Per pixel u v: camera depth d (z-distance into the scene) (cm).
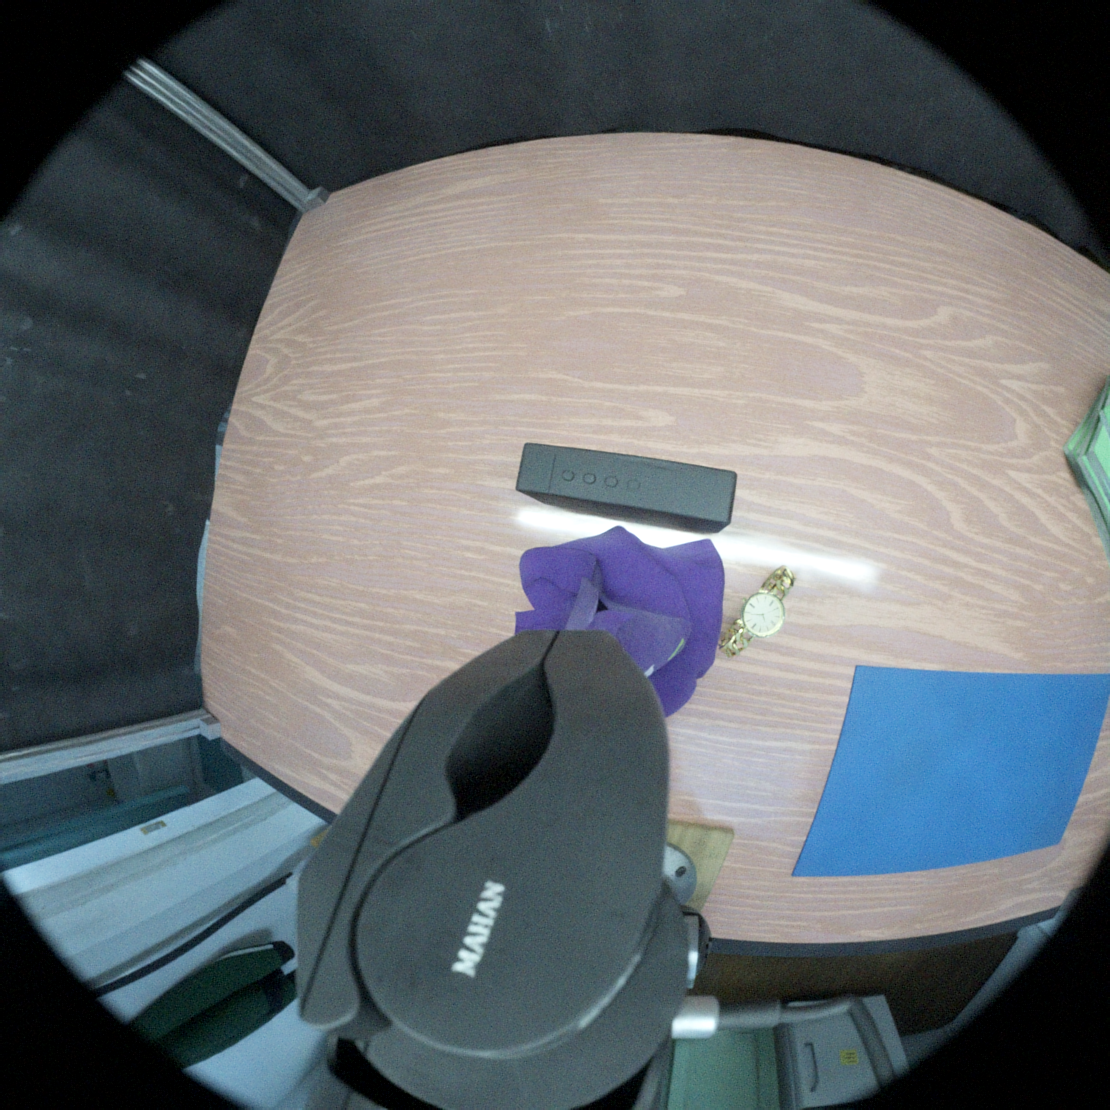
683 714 36.0
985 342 27.3
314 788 47.8
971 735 26.8
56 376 27.8
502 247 43.2
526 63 30.0
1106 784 17.4
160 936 42.3
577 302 40.3
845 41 15.8
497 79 33.2
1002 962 58.3
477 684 10.9
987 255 26.1
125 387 38.3
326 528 47.8
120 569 42.4
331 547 47.4
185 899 52.2
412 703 43.6
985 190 23.7
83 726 34.5
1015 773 24.0
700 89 30.0
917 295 29.9
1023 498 26.2
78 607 35.4
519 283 42.3
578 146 41.2
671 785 35.8
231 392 55.4
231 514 53.9
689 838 33.9
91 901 30.0
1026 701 24.6
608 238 39.6
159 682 49.6
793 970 96.9
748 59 24.1
